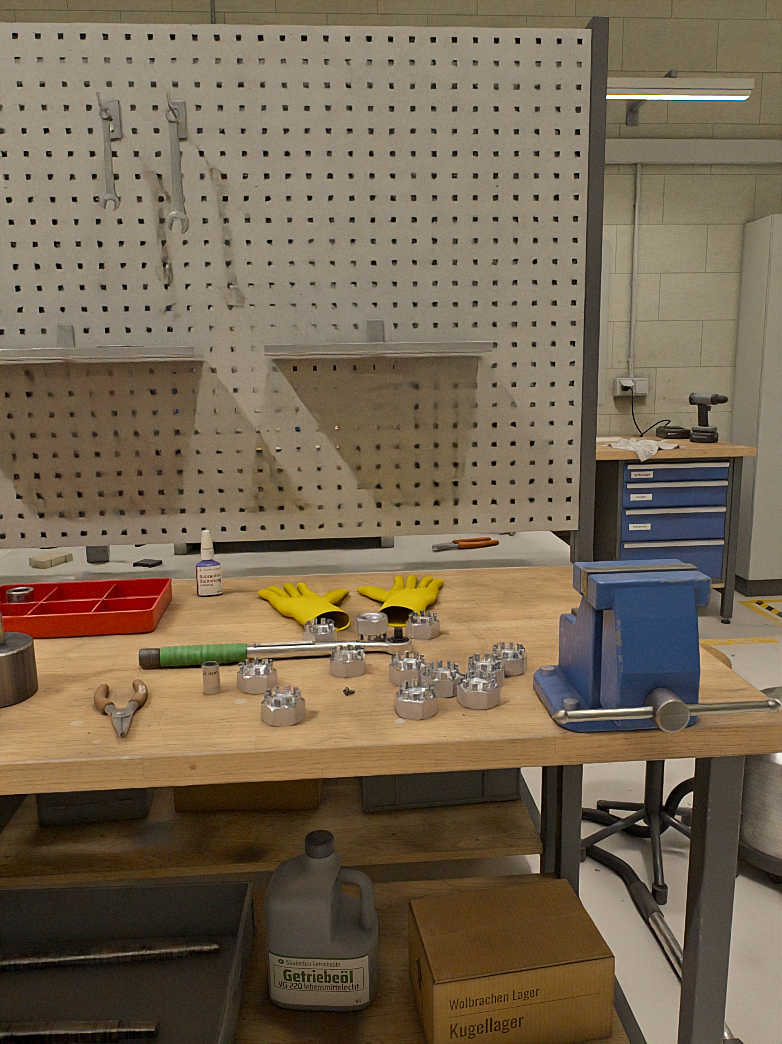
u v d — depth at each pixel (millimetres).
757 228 4170
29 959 1455
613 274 4304
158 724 953
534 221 1546
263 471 1549
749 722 930
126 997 1396
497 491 1592
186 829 1924
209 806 1996
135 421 1513
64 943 1530
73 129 1408
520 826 1912
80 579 1618
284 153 1488
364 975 1359
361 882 1379
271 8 3931
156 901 1530
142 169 1429
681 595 843
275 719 939
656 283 4330
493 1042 1269
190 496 1548
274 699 938
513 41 1434
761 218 4129
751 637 3787
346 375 1526
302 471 1555
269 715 943
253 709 990
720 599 4393
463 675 1004
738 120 4198
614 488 3861
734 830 1006
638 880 1977
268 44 1405
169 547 1892
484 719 951
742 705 820
